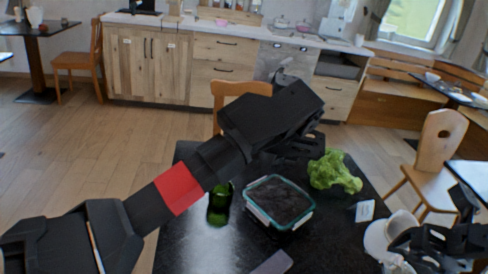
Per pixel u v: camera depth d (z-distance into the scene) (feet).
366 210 2.360
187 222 2.108
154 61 7.813
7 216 4.403
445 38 9.954
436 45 10.454
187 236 1.994
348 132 9.376
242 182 2.620
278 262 1.827
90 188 5.399
